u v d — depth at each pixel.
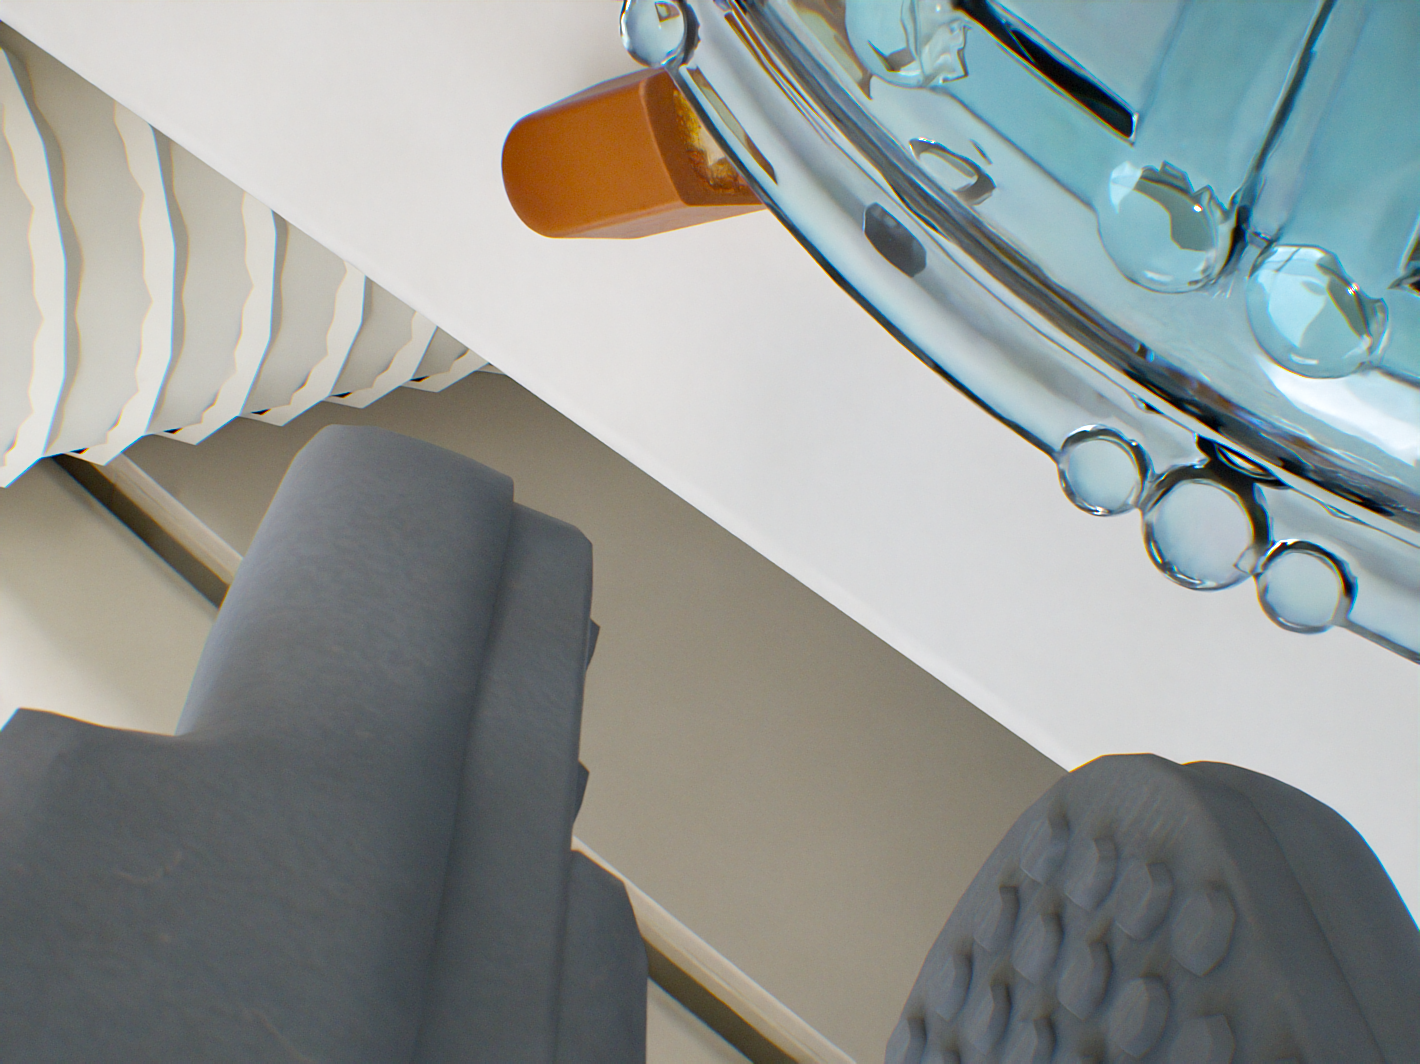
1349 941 0.054
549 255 0.217
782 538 0.209
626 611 0.416
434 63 0.218
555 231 0.194
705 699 0.397
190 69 0.247
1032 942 0.067
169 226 0.317
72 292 0.306
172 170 0.321
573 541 0.057
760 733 0.394
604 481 0.460
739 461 0.209
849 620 0.443
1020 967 0.067
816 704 0.409
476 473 0.056
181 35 0.246
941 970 0.074
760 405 0.204
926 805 0.391
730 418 0.208
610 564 0.430
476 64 0.214
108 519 0.383
